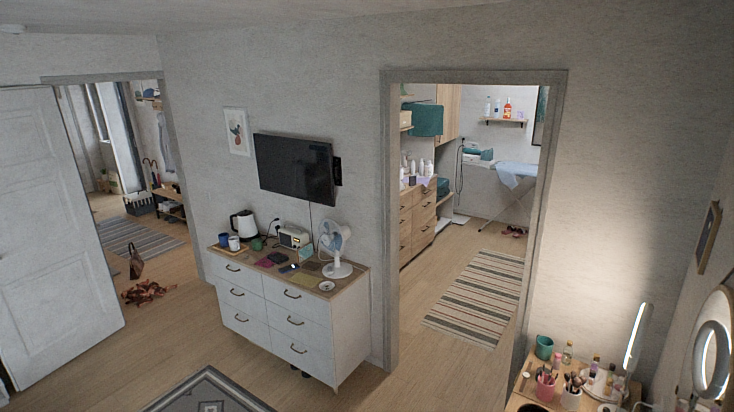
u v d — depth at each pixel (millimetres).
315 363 2693
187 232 5439
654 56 1489
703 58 1412
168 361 3127
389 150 2315
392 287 2684
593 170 1731
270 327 2889
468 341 3240
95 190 7259
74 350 3170
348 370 2752
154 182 6044
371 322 2897
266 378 2934
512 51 1769
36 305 2885
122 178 6991
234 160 3249
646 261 1723
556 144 1773
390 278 2636
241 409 2675
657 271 1710
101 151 7212
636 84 1548
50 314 2978
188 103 3375
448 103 4528
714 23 1368
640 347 1400
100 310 3331
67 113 6683
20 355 2830
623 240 1750
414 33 2009
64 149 2910
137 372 3026
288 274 2653
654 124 1554
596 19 1556
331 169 2494
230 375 2971
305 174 2640
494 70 1827
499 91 4936
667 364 1598
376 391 2792
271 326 2877
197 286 4144
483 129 5206
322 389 2822
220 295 3188
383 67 2174
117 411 2695
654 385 1780
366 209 2576
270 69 2681
